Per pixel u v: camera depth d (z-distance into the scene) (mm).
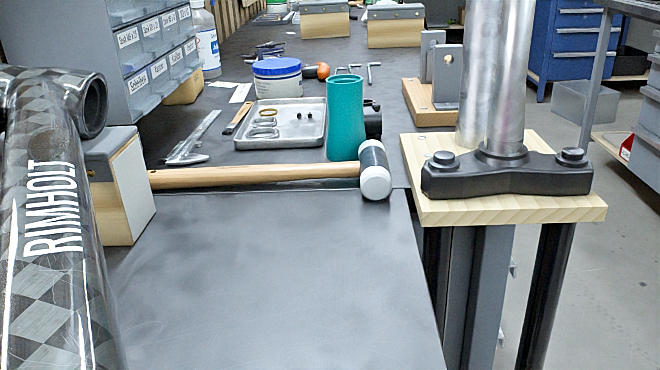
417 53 1212
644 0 2160
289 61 899
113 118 578
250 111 799
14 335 182
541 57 3688
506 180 485
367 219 499
